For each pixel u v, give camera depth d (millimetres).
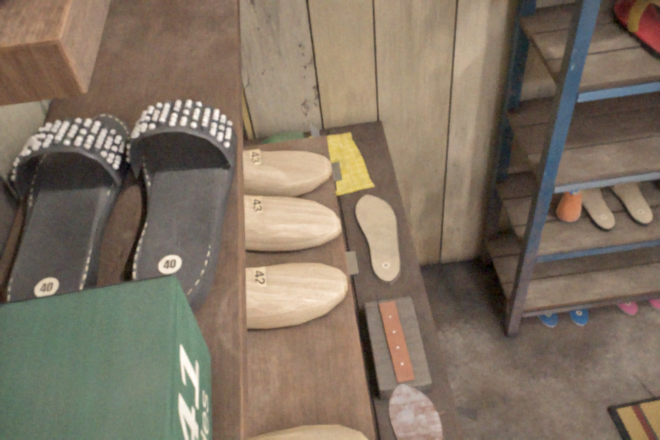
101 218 516
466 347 2046
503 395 1925
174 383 319
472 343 2054
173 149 563
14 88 198
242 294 469
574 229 1771
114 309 349
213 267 473
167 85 653
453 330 2093
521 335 2057
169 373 320
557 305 1943
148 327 339
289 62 1576
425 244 2175
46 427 306
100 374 322
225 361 428
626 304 2083
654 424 1821
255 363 765
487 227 2093
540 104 1716
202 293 455
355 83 1643
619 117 1651
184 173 539
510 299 1939
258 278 778
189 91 643
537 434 1836
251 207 859
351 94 1668
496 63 1645
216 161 546
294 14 1481
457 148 1855
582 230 1766
